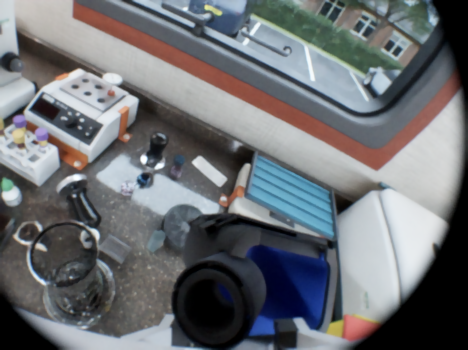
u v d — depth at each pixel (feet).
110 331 0.991
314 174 2.118
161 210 1.576
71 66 2.215
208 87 1.951
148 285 1.215
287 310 0.511
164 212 1.573
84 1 1.807
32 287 0.990
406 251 1.157
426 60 1.376
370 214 1.553
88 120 1.586
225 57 1.728
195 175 1.901
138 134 2.007
